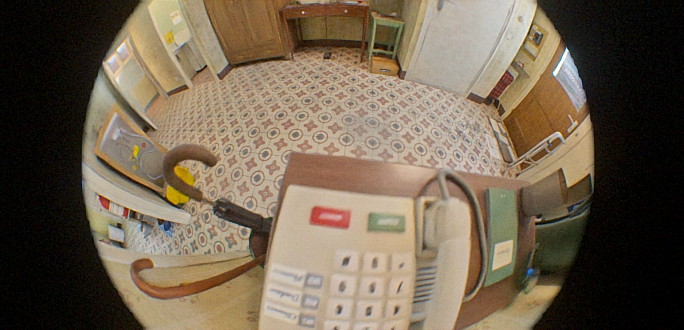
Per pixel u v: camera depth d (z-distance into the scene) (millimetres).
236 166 1051
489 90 1180
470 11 513
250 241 422
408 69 1352
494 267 115
